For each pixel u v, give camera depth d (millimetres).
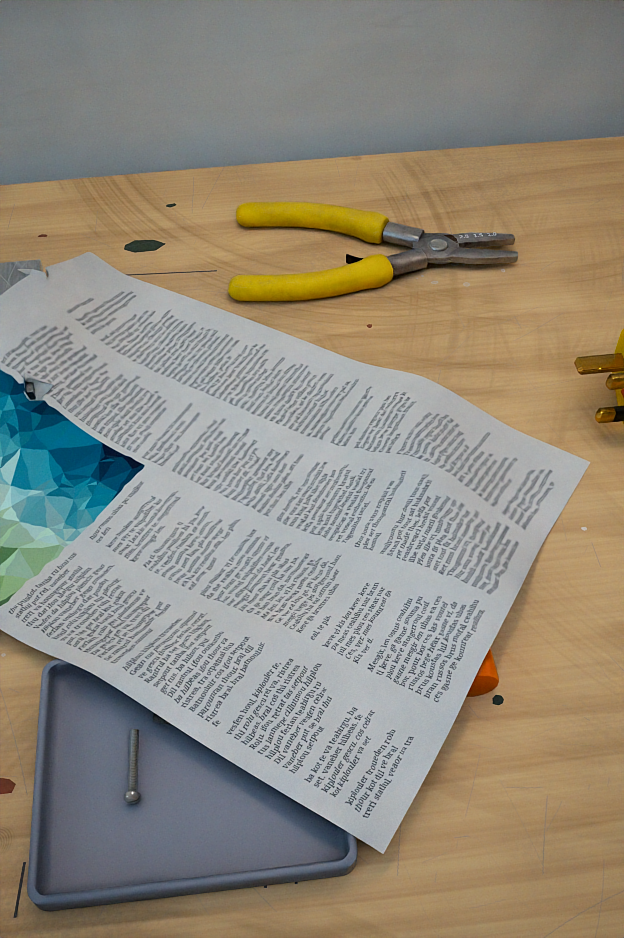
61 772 337
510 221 546
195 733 335
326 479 420
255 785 333
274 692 345
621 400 442
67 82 555
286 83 572
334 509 408
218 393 460
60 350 458
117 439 441
